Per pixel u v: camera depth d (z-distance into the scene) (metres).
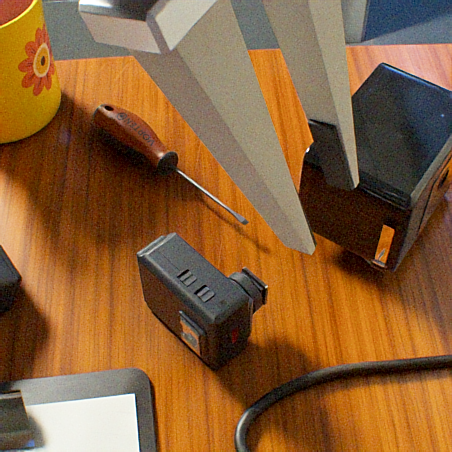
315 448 0.384
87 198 0.494
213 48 0.174
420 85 0.449
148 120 0.543
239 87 0.188
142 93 0.562
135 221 0.482
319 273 0.456
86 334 0.428
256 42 1.970
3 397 0.382
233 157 0.206
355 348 0.423
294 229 0.235
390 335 0.428
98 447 0.379
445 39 2.080
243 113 0.193
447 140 0.421
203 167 0.513
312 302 0.443
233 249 0.468
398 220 0.404
